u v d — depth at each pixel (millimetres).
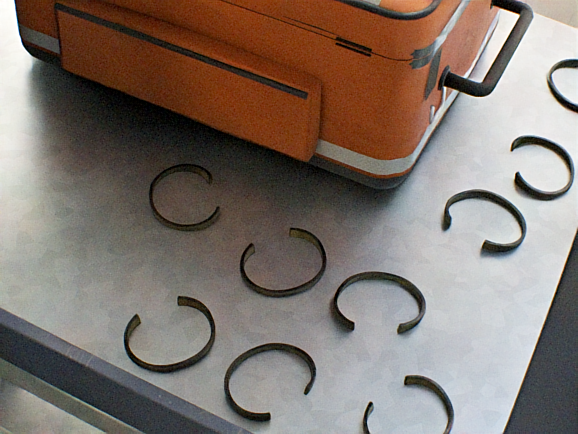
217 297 837
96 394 751
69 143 939
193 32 868
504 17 1080
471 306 841
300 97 834
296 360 803
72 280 842
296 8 806
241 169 927
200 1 844
